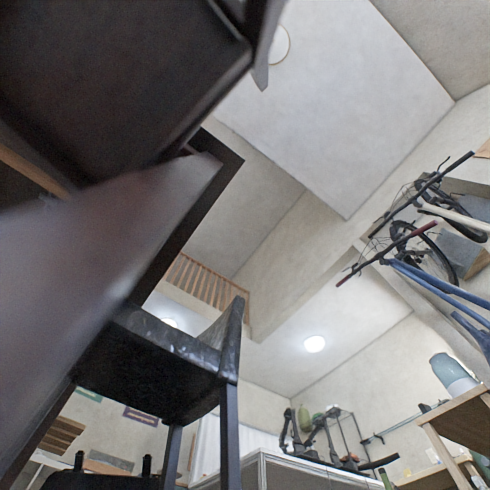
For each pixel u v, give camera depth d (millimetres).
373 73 2163
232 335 752
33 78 350
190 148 635
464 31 1771
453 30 1805
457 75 2067
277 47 2010
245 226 5208
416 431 2197
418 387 2412
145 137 392
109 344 554
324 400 3333
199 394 642
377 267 2040
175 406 677
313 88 2243
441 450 1033
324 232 3220
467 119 2002
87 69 345
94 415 2142
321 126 2402
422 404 1236
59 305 89
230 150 673
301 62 2144
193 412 672
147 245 159
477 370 1066
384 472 1070
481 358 1079
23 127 357
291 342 3244
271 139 2476
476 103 2002
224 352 672
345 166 2581
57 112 373
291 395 3867
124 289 162
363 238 2497
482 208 1730
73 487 719
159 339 567
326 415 2866
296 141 2478
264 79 538
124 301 581
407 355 2710
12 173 707
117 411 2290
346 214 2837
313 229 3559
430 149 2234
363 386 2959
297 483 1624
